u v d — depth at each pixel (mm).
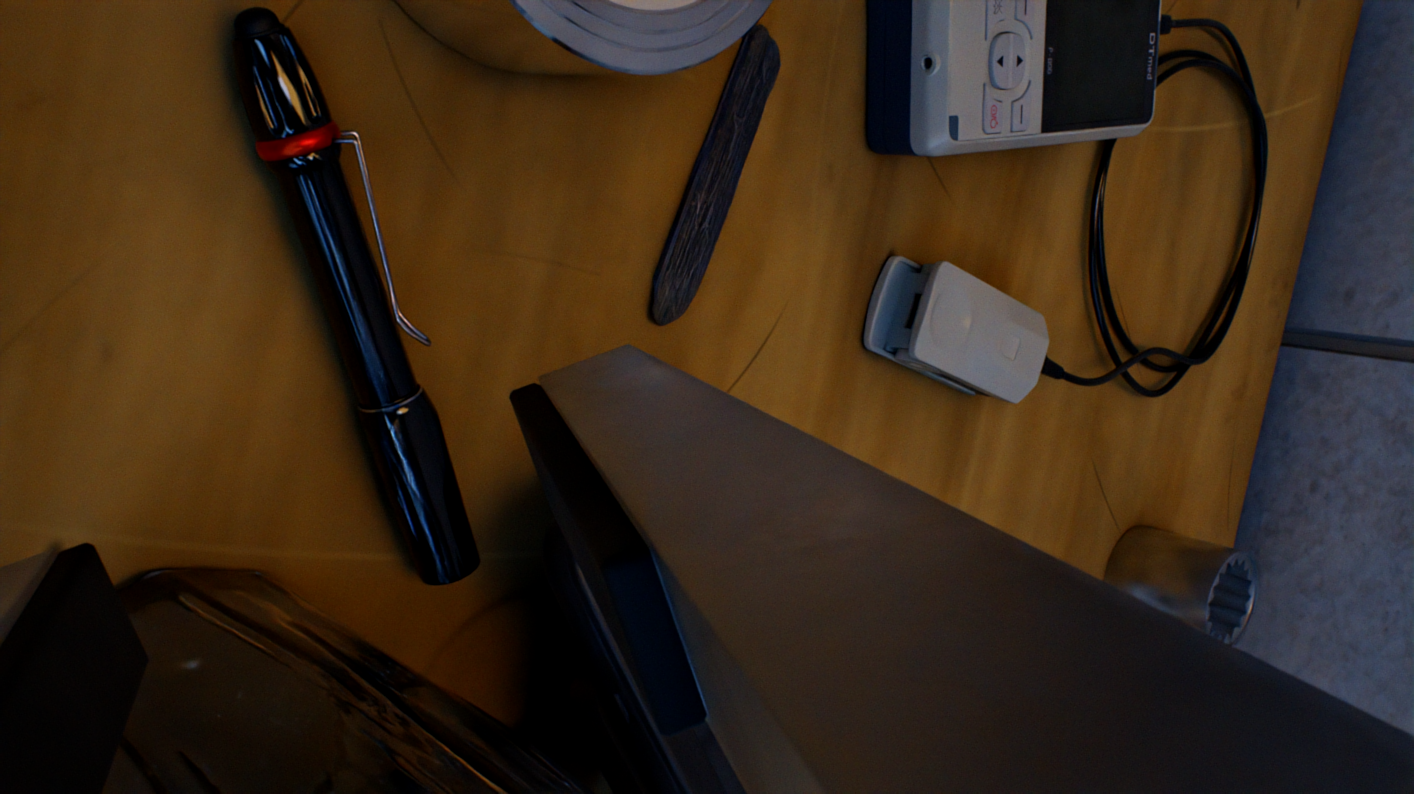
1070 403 535
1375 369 628
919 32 408
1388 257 632
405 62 321
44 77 270
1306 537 638
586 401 73
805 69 409
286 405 314
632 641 53
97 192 279
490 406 351
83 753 65
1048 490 534
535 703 377
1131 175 538
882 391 456
